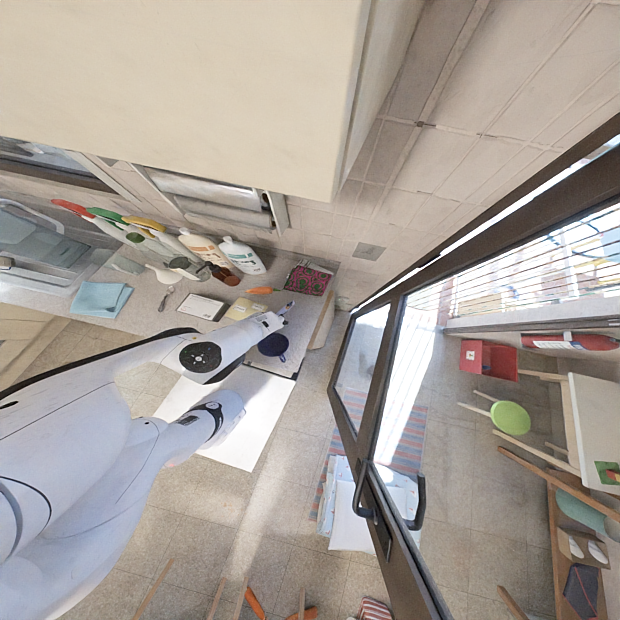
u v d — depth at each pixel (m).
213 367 0.253
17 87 0.085
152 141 0.096
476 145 0.247
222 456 0.521
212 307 0.596
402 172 0.305
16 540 0.090
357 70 0.062
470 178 0.290
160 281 0.654
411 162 0.287
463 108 0.215
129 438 0.244
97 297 0.625
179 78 0.067
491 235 0.348
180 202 0.463
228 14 0.051
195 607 0.953
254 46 0.056
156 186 0.399
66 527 0.195
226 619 0.943
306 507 1.115
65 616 0.923
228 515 1.086
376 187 0.343
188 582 0.983
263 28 0.052
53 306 0.614
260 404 0.573
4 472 0.091
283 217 0.460
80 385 0.154
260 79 0.063
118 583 0.970
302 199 0.417
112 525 0.214
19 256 0.678
